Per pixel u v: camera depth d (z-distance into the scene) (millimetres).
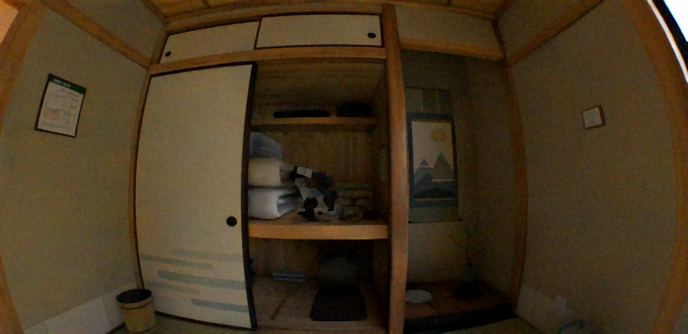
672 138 367
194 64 1170
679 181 346
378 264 1659
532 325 952
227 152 1150
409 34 1255
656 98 411
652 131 449
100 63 781
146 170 1119
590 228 735
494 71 1431
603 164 686
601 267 638
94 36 680
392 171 1162
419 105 1776
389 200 1191
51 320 414
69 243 644
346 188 1746
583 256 748
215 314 1068
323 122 1706
